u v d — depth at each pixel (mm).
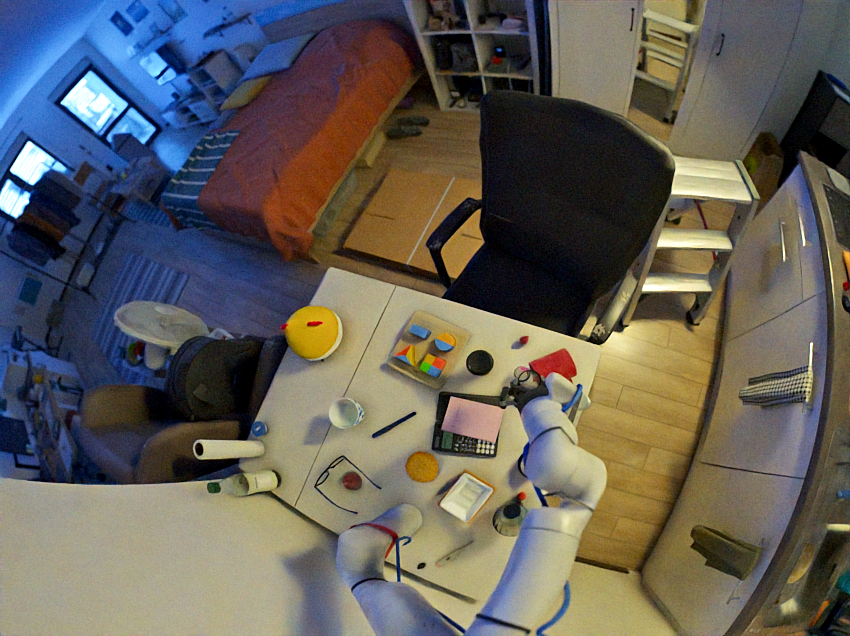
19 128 1932
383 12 1797
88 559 271
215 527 617
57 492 355
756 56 676
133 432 1014
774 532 408
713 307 1350
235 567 508
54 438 1419
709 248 978
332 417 870
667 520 1084
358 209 2168
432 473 804
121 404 1094
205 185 1835
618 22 987
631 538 1110
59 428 1420
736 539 515
